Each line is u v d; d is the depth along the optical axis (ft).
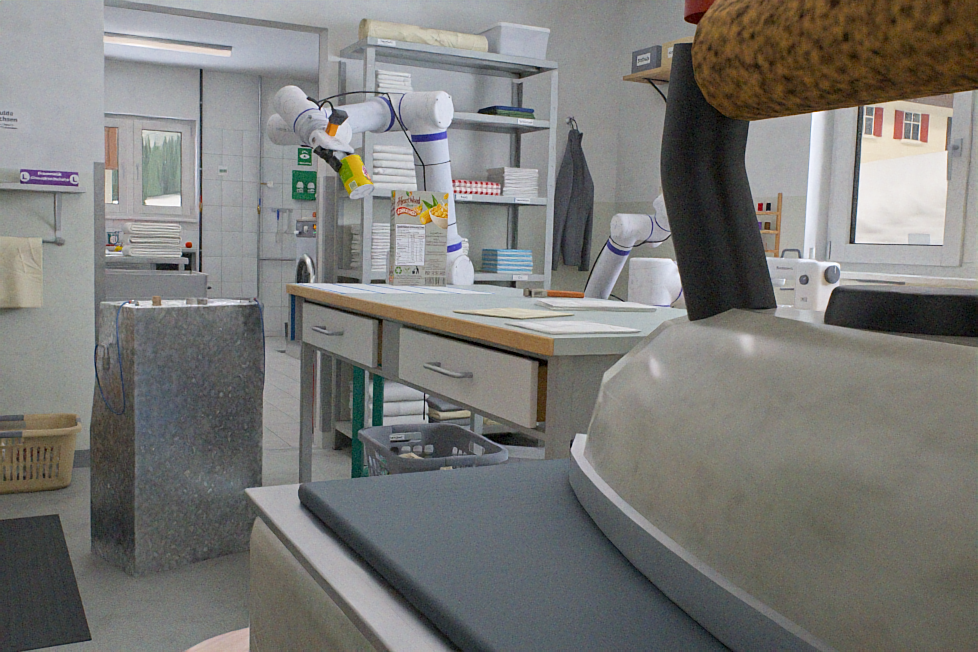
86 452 13.708
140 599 8.886
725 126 0.825
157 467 9.498
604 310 7.487
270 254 31.613
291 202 31.772
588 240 16.823
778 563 0.561
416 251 10.313
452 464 8.823
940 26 0.588
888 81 0.651
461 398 6.504
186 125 30.328
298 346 26.115
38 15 12.903
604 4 17.034
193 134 30.516
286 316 32.068
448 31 14.668
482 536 0.808
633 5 16.944
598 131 17.235
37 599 8.776
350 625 0.723
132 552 9.438
